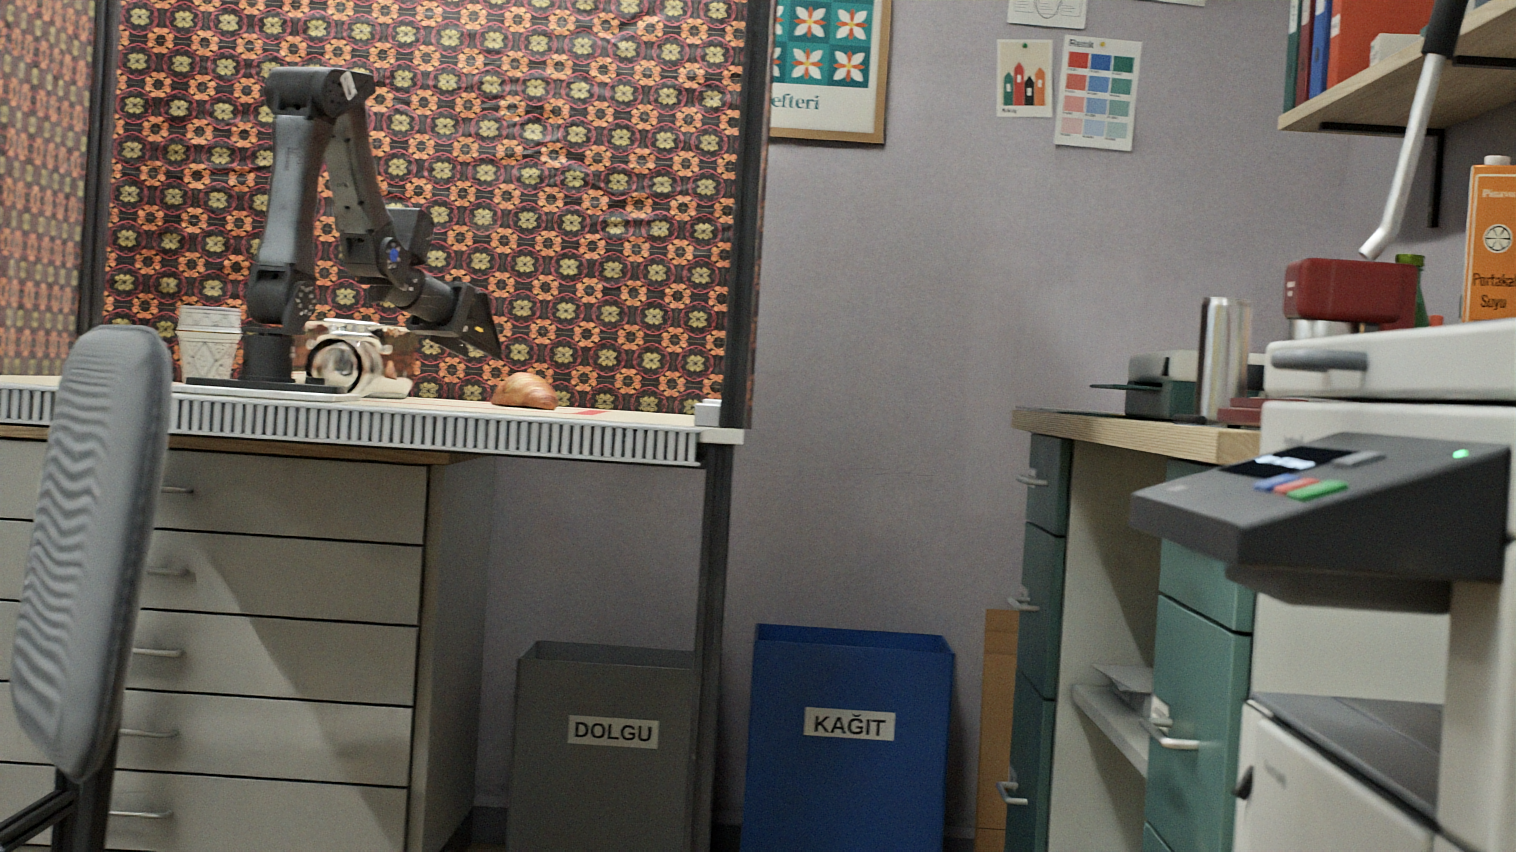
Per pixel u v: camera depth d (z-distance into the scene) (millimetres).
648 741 4408
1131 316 4740
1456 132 3955
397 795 4030
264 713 4032
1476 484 1108
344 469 4025
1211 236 4736
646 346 3900
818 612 4756
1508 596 1106
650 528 4759
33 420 2920
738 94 3891
